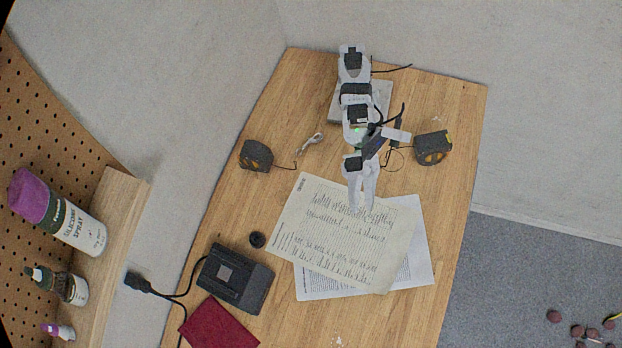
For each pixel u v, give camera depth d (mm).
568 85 917
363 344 721
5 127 244
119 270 416
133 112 538
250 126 950
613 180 1231
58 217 314
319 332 731
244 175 888
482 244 1730
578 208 1504
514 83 987
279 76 1023
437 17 863
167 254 730
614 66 790
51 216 301
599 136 1050
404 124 949
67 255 397
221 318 732
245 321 736
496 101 1080
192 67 679
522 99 1034
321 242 816
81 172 416
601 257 1679
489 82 1017
